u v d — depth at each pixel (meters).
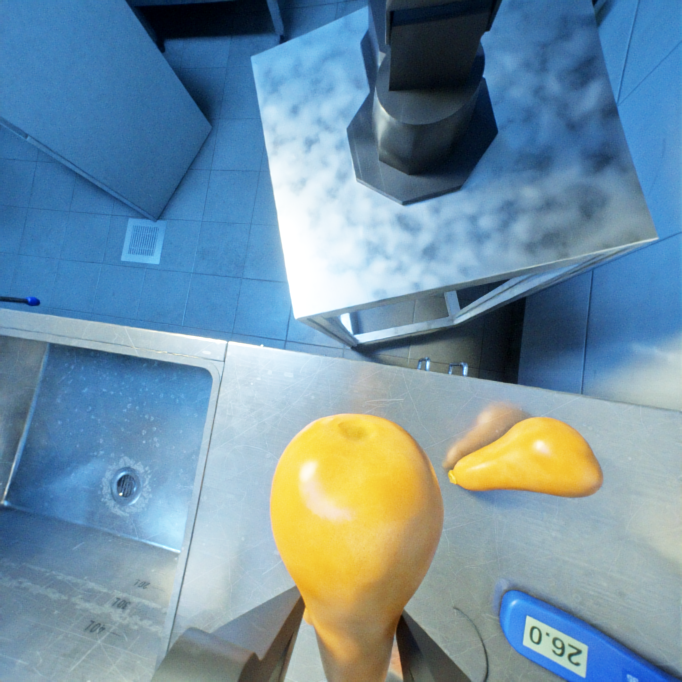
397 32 0.265
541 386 0.836
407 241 0.378
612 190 0.337
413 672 0.094
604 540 0.257
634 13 0.748
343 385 0.314
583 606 0.256
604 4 0.874
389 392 0.304
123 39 1.031
